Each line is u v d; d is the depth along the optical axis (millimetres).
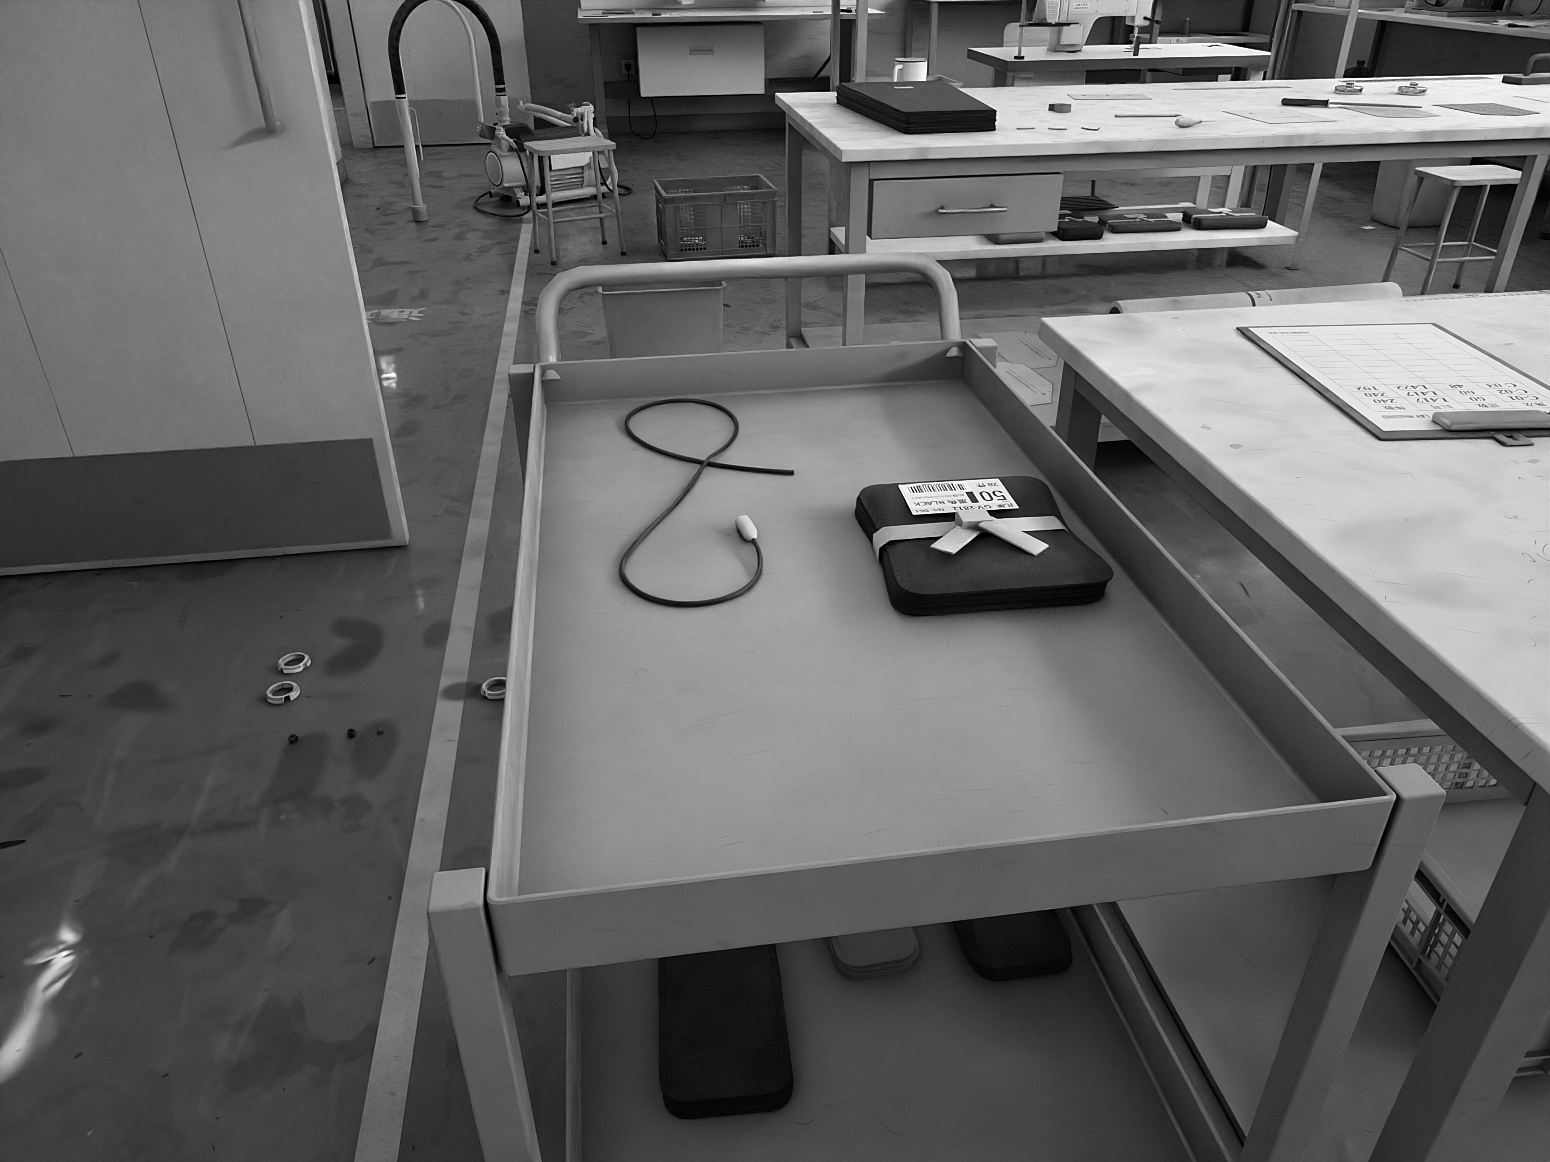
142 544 2502
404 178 6427
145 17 2004
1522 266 4671
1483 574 788
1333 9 6541
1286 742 647
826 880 526
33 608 2387
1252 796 626
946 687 716
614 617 791
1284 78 7136
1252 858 564
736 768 649
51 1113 1370
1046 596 794
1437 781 1492
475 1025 540
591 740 672
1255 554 943
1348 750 592
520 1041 1455
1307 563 830
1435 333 1236
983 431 1076
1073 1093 851
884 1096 850
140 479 2427
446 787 1883
